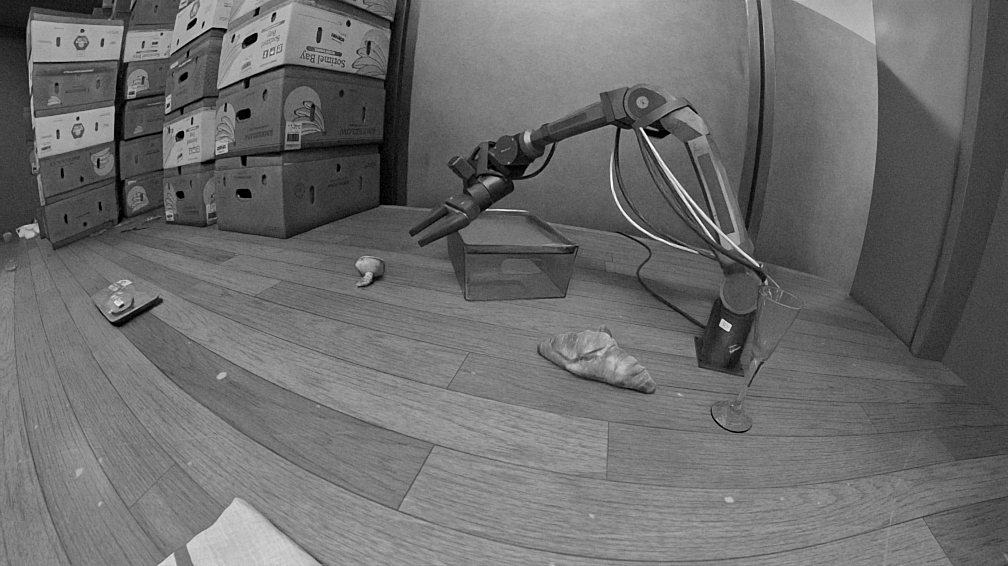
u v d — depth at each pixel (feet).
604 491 0.897
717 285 2.599
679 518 0.781
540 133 1.903
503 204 4.406
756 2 2.540
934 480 0.499
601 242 3.449
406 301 1.944
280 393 1.134
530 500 0.868
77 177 2.518
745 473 0.898
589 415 1.210
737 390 1.333
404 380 1.319
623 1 3.100
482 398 1.267
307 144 2.860
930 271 1.395
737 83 3.111
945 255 1.157
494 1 3.448
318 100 2.804
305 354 1.384
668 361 1.553
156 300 1.586
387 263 2.471
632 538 0.738
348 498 0.799
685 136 1.361
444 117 4.167
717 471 0.928
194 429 0.849
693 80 3.273
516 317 1.872
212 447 0.813
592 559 0.688
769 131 3.199
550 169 4.112
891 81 1.541
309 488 0.797
